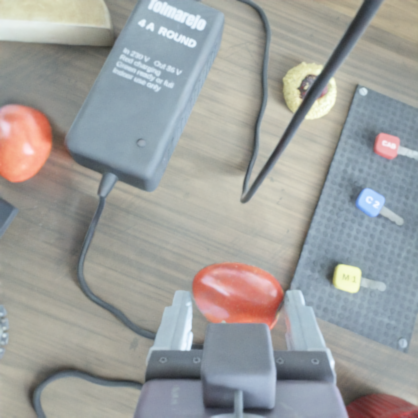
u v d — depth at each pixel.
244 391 0.157
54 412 0.322
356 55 0.425
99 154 0.318
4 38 0.383
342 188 0.385
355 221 0.379
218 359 0.161
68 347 0.333
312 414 0.157
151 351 0.201
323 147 0.397
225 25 0.417
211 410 0.161
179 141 0.383
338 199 0.383
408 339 0.360
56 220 0.355
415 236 0.382
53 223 0.354
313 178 0.389
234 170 0.383
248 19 0.421
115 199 0.365
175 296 0.271
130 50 0.339
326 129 0.402
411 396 0.353
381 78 0.422
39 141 0.329
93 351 0.335
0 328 0.327
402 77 0.425
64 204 0.359
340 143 0.396
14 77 0.381
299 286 0.360
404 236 0.381
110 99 0.328
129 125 0.325
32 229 0.351
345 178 0.388
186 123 0.388
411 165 0.398
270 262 0.366
